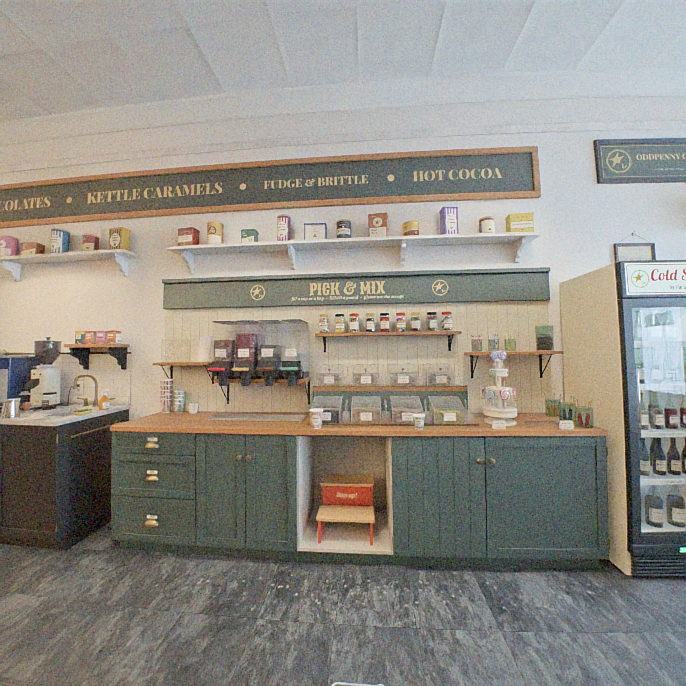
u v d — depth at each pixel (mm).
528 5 1827
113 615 1449
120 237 2478
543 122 2388
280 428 1879
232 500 1870
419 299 2324
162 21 1903
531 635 1329
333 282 2385
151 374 2534
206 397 2454
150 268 2588
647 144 2305
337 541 1893
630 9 1818
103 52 2085
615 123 2311
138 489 1915
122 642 1306
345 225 2326
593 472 1711
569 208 2335
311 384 2391
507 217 2286
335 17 1914
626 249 2277
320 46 2101
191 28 1952
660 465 1734
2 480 1936
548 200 2351
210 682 1147
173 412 2404
